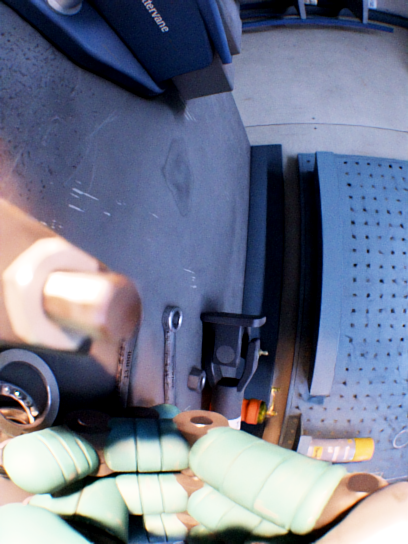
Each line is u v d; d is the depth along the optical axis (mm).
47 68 78
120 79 133
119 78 131
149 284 213
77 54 87
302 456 63
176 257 261
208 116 330
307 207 577
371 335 469
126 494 66
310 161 593
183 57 131
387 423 396
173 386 243
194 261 308
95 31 83
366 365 459
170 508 68
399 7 383
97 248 149
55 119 98
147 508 64
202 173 320
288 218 620
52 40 68
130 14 83
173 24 98
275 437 521
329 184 460
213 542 56
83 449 61
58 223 116
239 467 62
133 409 159
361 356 492
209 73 166
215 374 334
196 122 289
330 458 362
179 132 247
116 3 71
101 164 144
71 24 64
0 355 73
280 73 715
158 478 81
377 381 438
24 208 92
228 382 333
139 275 198
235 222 505
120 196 168
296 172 632
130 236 184
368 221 515
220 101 383
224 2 88
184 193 272
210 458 71
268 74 732
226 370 486
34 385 93
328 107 626
